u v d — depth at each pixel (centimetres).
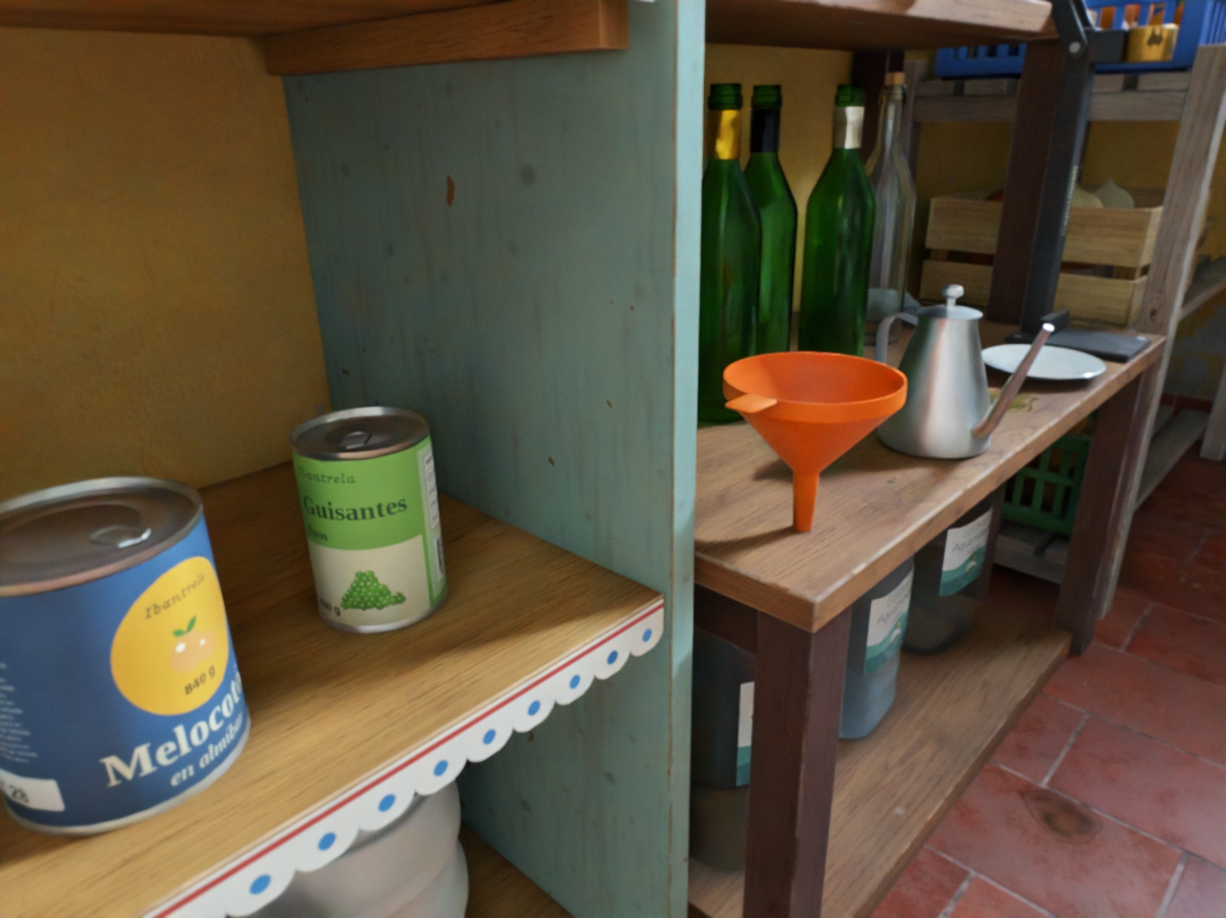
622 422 50.3
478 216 53.9
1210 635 127.5
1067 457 133.7
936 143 147.9
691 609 53.7
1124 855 90.9
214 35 60.4
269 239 68.0
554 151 47.8
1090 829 94.2
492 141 51.0
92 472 62.8
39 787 34.5
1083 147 189.9
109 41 57.0
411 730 41.0
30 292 57.2
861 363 61.3
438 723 41.4
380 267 63.4
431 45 49.3
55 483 61.2
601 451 52.4
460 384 60.7
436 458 65.7
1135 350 100.1
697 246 45.2
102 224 59.3
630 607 50.7
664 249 44.4
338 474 45.0
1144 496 153.6
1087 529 117.5
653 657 54.7
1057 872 89.0
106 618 32.7
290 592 53.0
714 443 77.7
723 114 73.8
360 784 38.1
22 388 58.3
